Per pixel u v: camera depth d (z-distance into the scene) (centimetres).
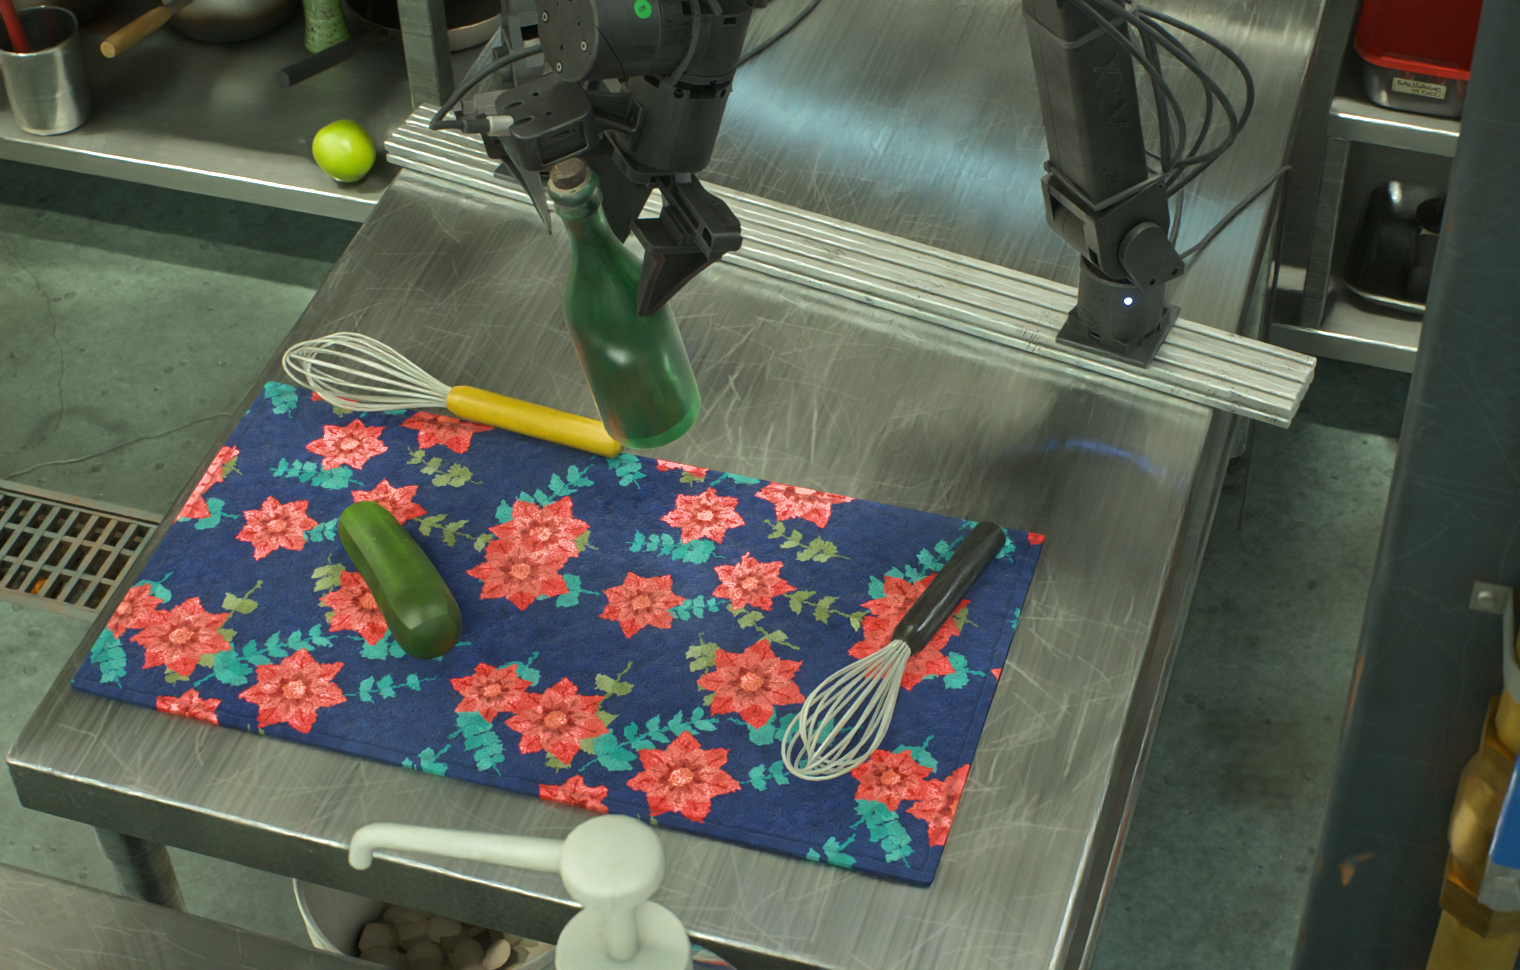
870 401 178.9
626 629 163.2
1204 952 228.7
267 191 287.1
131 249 305.7
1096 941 213.2
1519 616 90.5
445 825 152.6
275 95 298.7
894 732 156.5
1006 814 152.2
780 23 212.9
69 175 316.8
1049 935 145.8
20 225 309.8
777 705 158.3
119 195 313.5
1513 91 75.8
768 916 147.3
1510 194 78.4
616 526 170.0
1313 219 280.4
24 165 318.6
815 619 163.4
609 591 165.7
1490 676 93.0
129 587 167.5
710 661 161.1
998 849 150.4
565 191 143.9
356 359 175.3
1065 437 175.7
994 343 183.0
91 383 288.2
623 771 154.8
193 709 159.1
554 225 194.0
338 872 153.5
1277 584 261.3
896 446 175.5
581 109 139.3
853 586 165.5
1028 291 183.9
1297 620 257.6
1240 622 257.6
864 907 147.6
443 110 138.0
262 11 304.9
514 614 164.4
